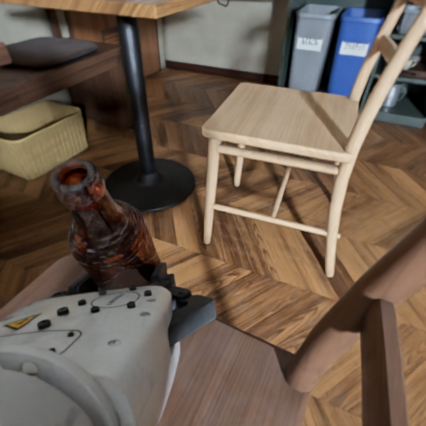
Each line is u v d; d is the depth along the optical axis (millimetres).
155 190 1322
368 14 1914
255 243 1131
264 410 334
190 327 190
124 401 116
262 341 393
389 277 207
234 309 926
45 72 1215
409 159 1591
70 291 242
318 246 1124
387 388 174
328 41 1833
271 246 1121
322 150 761
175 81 2443
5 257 1067
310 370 312
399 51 600
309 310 927
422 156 1615
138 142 1240
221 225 1201
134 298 182
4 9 1411
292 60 1944
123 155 1587
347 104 981
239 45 2371
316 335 285
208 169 925
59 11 1659
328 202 1317
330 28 1767
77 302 185
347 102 993
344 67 1844
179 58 2626
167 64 2693
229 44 2396
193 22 2407
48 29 1630
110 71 1635
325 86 2197
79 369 113
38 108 1594
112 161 1542
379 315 210
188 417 328
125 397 116
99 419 112
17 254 1078
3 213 1239
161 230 1176
